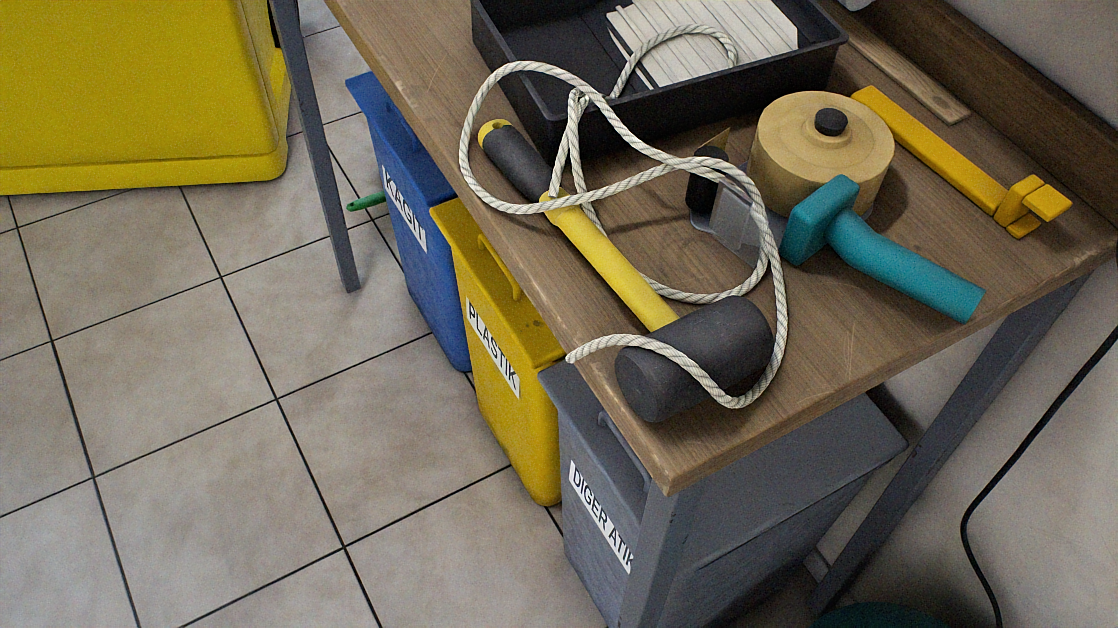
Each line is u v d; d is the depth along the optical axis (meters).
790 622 1.489
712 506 1.043
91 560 1.516
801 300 0.710
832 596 1.414
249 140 1.927
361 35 0.887
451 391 1.729
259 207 1.990
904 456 1.184
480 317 1.359
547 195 0.731
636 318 0.695
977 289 0.664
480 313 1.347
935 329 0.697
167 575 1.505
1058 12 0.755
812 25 0.840
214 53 1.753
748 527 1.029
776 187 0.739
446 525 1.571
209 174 1.989
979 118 0.841
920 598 1.282
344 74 2.258
